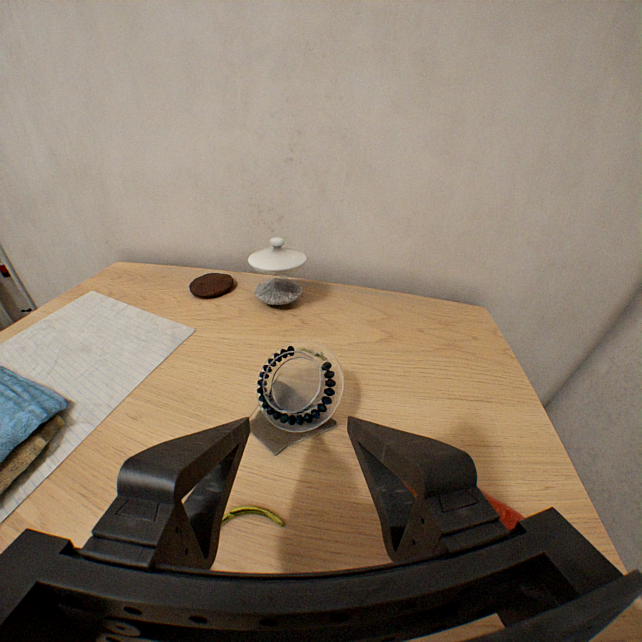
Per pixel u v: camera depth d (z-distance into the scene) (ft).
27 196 1.424
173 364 0.805
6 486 0.341
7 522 0.306
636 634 0.200
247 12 0.704
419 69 0.761
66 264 1.803
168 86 0.920
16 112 1.015
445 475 0.196
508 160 0.886
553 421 1.582
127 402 0.645
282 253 1.030
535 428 0.627
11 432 0.391
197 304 1.130
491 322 1.145
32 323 0.896
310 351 0.644
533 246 1.076
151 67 0.863
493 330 1.086
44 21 0.707
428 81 0.782
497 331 1.081
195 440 0.271
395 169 1.043
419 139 0.939
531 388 0.772
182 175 1.209
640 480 0.806
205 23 0.738
